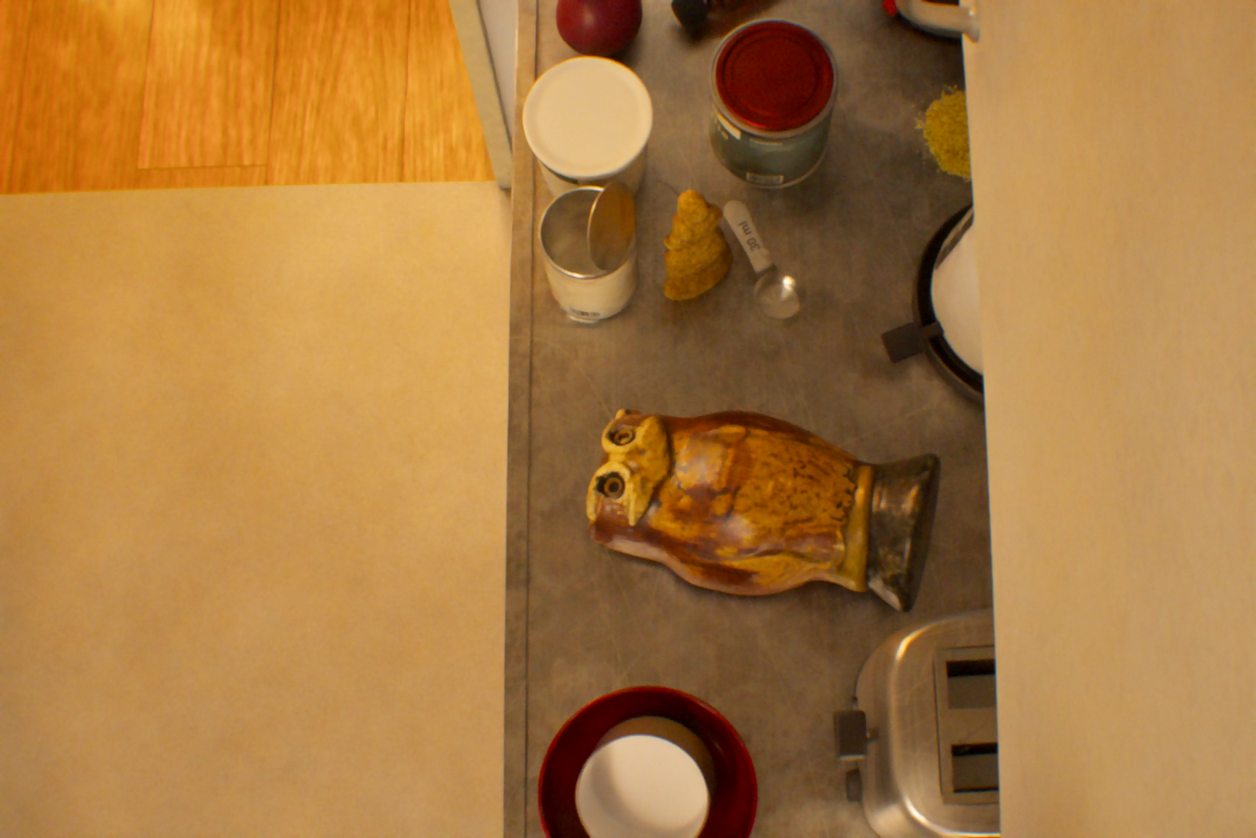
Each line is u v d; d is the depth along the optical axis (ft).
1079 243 2.070
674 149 4.806
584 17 4.699
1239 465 1.462
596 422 4.622
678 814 4.264
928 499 4.123
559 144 4.433
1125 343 1.856
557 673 4.463
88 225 7.947
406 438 7.667
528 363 4.655
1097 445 1.990
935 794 3.757
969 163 4.767
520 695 4.442
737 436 4.221
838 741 3.887
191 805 7.290
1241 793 1.438
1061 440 2.185
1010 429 2.532
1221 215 1.504
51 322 7.835
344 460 7.648
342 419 7.694
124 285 7.870
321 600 7.499
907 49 4.867
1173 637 1.665
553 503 4.572
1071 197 2.108
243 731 7.366
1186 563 1.624
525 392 4.636
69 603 7.514
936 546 4.523
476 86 6.880
